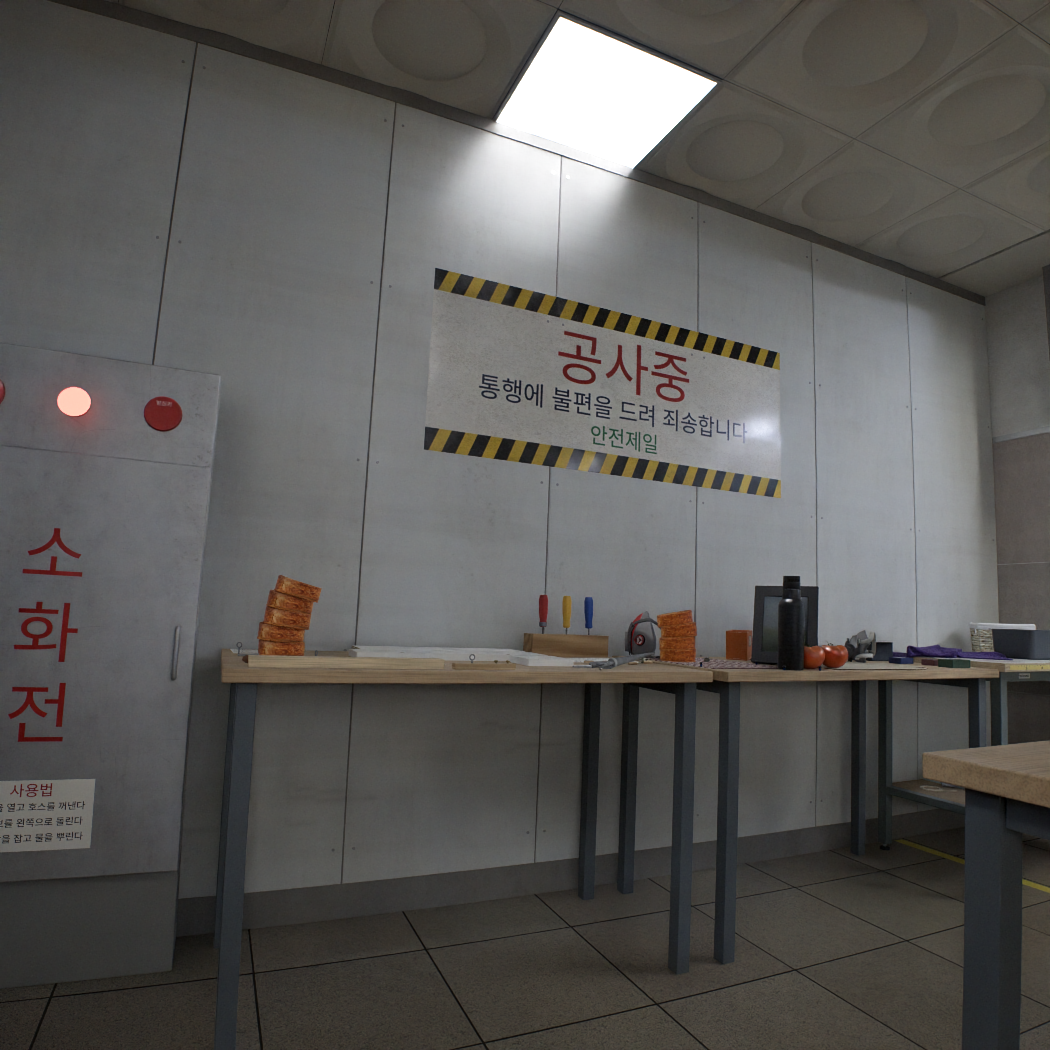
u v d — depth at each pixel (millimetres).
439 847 2120
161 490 1697
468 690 2204
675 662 2127
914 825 2966
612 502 2482
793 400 2889
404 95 2291
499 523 2298
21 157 1816
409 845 2084
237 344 2011
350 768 2035
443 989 1628
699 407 2680
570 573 2389
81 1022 1394
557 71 2179
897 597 3044
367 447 2142
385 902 2035
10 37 1824
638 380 2575
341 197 2176
